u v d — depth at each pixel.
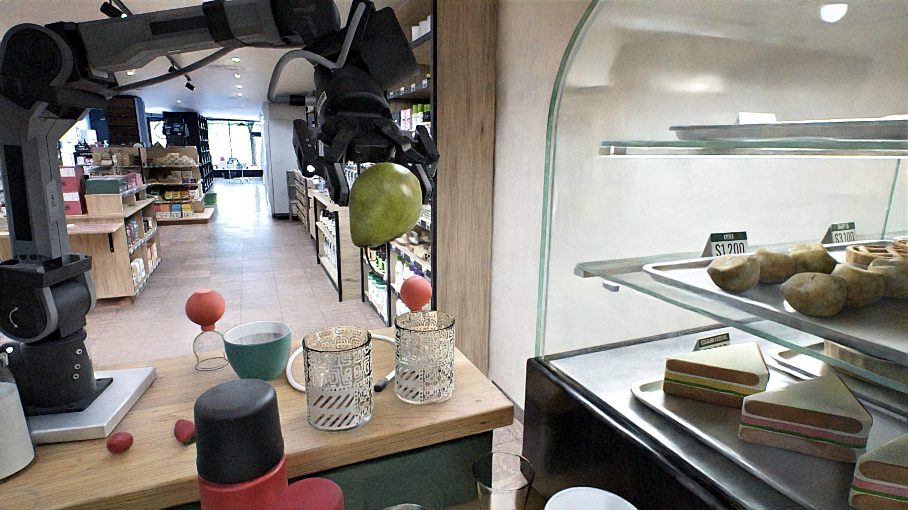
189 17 0.508
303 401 0.646
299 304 4.249
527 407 0.677
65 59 0.492
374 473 0.610
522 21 2.178
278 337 0.749
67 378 0.585
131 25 0.505
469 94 2.390
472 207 2.529
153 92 8.838
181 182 8.419
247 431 0.416
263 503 0.436
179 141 12.663
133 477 0.496
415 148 0.513
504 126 2.406
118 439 0.521
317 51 0.528
